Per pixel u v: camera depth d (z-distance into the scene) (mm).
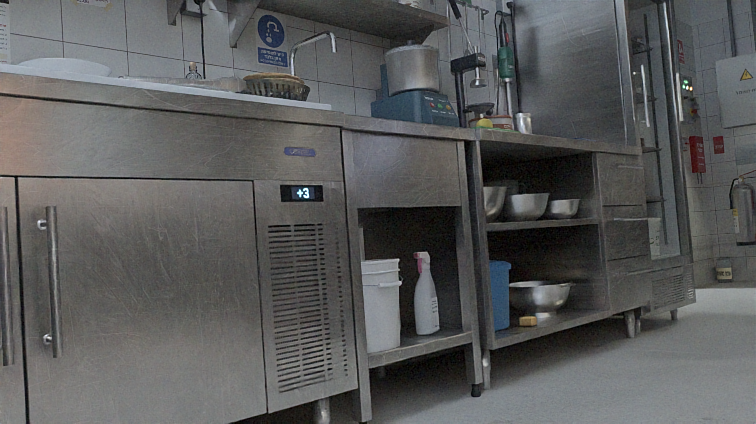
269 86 1757
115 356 1392
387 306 2040
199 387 1521
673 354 2788
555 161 3125
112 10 2171
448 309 2450
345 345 1844
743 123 5564
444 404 2232
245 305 1626
